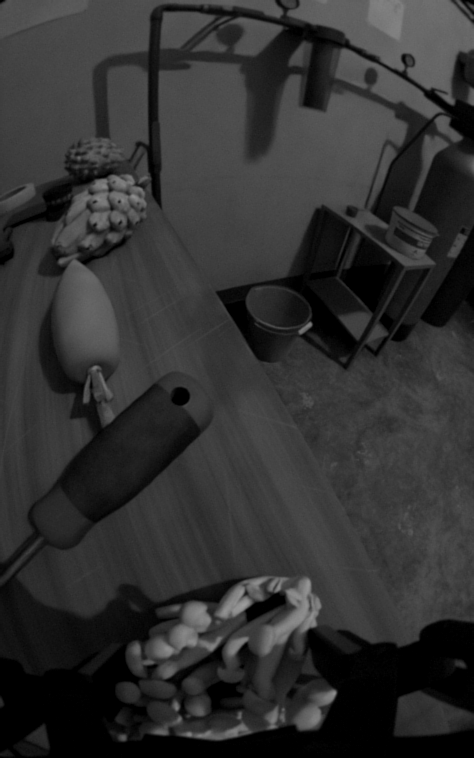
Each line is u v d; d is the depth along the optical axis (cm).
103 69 34.2
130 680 5.6
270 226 108.0
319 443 108.9
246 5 24.2
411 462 105.3
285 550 11.4
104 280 21.2
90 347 13.0
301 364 130.6
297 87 56.7
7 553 9.2
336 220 117.3
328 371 129.6
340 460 105.1
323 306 156.3
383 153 88.7
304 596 8.5
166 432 11.4
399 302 127.4
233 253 112.8
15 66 17.9
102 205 18.9
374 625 8.9
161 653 5.4
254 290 119.3
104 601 9.1
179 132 62.2
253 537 11.7
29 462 12.4
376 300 142.9
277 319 134.8
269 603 9.9
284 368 128.5
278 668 6.5
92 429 14.0
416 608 68.1
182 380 12.5
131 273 21.8
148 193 33.7
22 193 34.5
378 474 102.1
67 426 13.9
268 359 127.0
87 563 10.1
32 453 12.7
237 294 133.9
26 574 8.9
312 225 115.4
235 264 118.3
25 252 24.5
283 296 124.5
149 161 56.1
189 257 23.5
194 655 6.1
